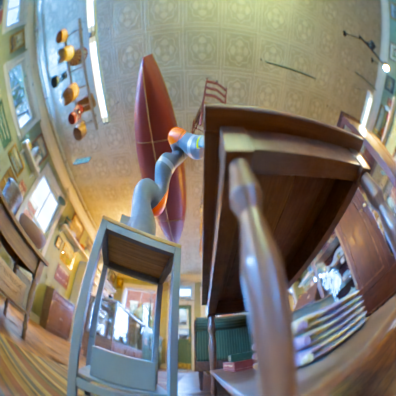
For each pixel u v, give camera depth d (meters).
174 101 2.590
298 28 1.700
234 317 1.530
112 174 3.415
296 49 1.941
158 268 0.875
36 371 0.212
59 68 1.784
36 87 1.731
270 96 2.521
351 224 1.451
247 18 1.749
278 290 0.194
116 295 5.723
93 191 3.681
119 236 0.643
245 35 1.926
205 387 1.273
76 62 1.518
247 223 0.282
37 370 0.227
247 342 1.373
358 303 0.310
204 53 2.126
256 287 0.209
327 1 1.171
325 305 0.394
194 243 5.045
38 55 1.326
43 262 0.811
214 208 0.682
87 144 2.893
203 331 1.463
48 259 2.510
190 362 4.451
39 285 2.053
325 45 1.745
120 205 4.007
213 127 0.477
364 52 1.461
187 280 6.357
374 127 2.218
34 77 1.576
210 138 0.499
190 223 4.473
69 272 3.268
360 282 1.170
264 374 0.143
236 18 1.765
